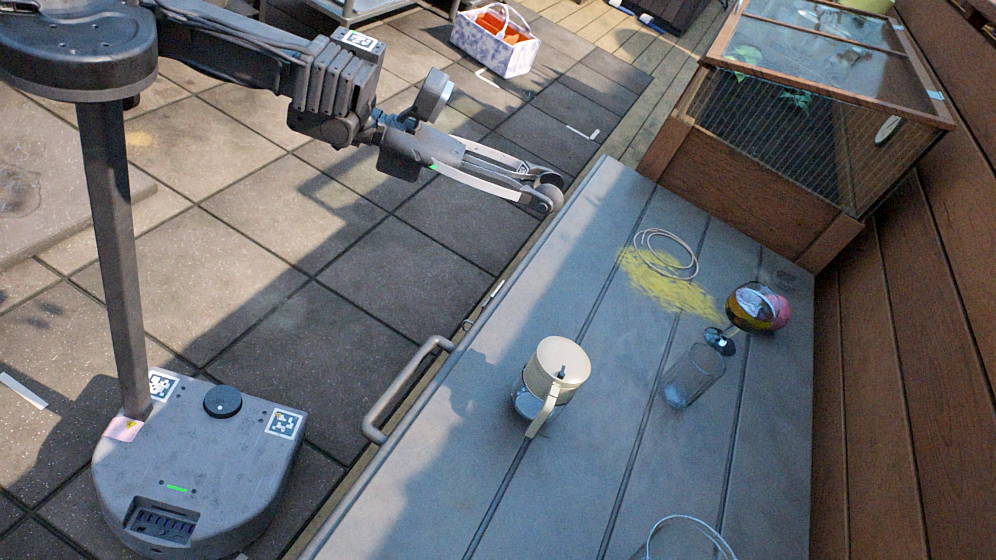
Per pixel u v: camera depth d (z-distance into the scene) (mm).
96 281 1477
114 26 496
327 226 1898
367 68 593
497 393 867
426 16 3318
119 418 1114
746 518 865
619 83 3620
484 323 960
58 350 1325
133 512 1056
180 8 529
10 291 1380
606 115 3225
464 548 694
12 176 1556
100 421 1253
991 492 737
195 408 1181
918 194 1378
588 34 4053
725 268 1325
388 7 2641
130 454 1079
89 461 1195
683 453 910
